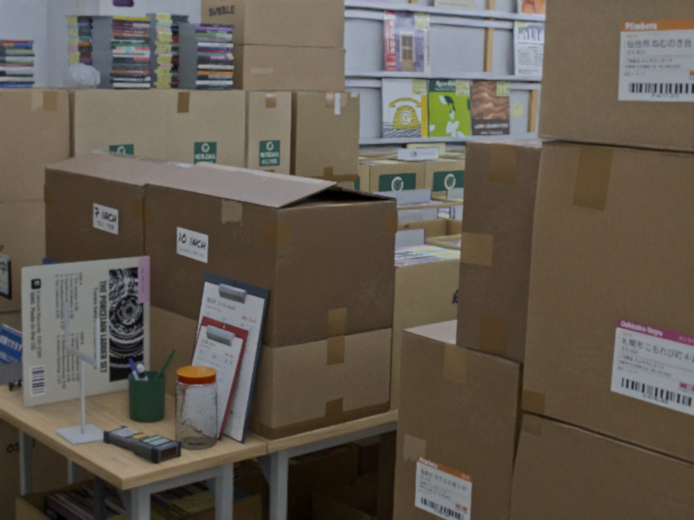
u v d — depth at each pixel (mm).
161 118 3788
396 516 1940
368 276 2446
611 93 1316
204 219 2446
